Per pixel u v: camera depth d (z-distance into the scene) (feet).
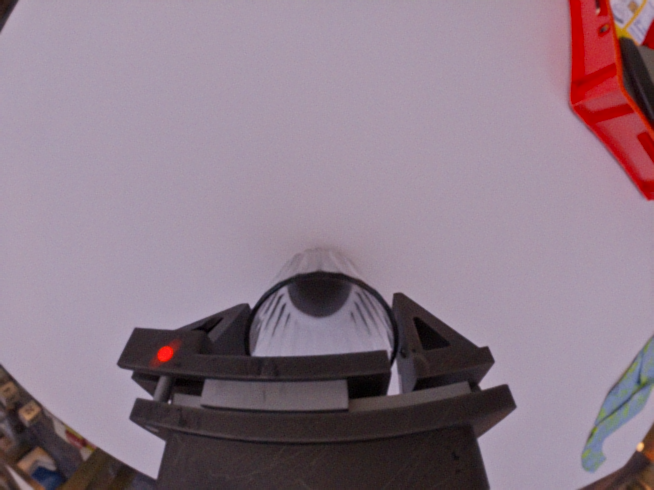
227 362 0.222
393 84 0.634
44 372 0.659
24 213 0.602
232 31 0.598
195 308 0.663
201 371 0.213
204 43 0.597
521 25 0.625
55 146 0.592
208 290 0.661
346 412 0.179
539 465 0.824
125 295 0.651
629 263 0.736
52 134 0.586
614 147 0.653
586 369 0.769
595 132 0.643
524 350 0.728
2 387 2.288
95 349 0.661
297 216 0.655
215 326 0.339
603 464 0.940
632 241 0.728
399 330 0.362
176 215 0.639
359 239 0.666
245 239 0.654
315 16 0.605
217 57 0.604
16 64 0.523
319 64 0.621
